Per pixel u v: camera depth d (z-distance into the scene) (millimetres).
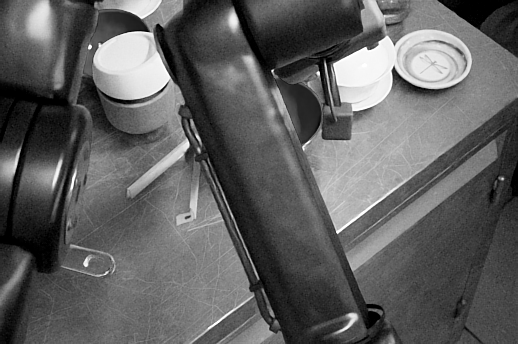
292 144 625
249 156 626
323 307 639
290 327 649
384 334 645
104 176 1054
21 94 539
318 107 1043
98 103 1122
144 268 979
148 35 1018
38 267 523
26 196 496
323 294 638
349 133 719
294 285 639
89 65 1146
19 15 520
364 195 1025
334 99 724
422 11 1198
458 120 1085
